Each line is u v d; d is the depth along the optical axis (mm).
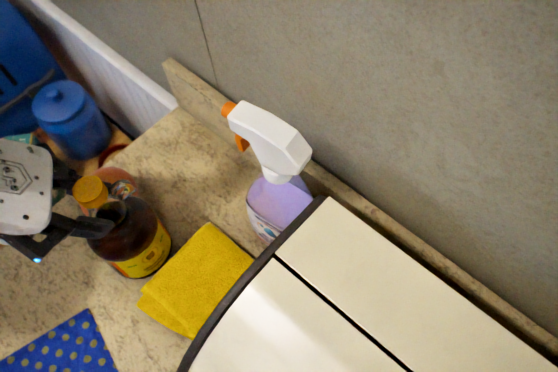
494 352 413
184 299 610
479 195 426
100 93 1261
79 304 636
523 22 280
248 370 442
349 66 428
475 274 533
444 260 542
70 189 540
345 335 429
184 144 754
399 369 413
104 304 634
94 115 1089
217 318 455
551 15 265
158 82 859
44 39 1282
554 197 362
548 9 264
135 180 726
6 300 642
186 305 606
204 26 574
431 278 447
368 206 579
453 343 418
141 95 981
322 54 444
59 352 605
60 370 594
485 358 411
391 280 448
